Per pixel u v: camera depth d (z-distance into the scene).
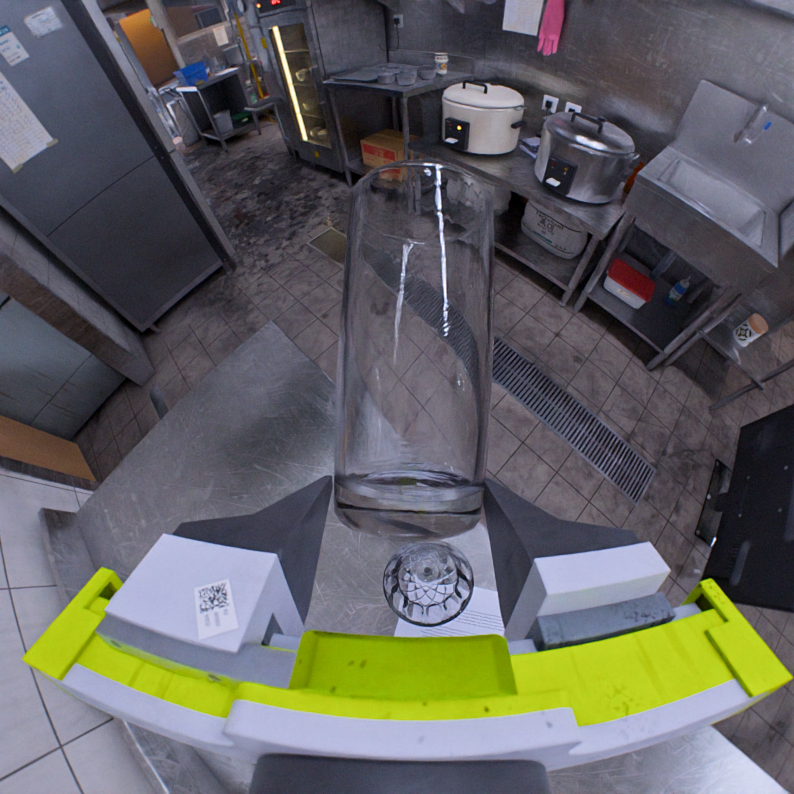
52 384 1.173
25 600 0.268
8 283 0.724
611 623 0.058
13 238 0.772
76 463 1.295
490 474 1.276
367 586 0.399
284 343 0.570
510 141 1.290
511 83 1.264
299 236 1.978
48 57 0.499
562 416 1.353
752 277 0.707
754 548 0.764
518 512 0.098
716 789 0.201
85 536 0.431
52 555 0.342
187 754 0.270
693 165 0.876
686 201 0.745
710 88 0.661
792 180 0.644
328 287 1.748
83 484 0.557
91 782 0.170
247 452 0.488
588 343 1.500
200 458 0.488
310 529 0.100
